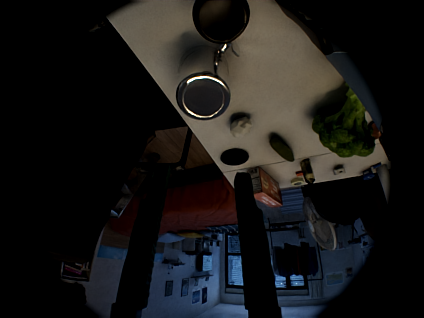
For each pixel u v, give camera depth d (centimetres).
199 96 25.2
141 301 7.3
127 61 51.8
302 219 454.3
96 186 55.9
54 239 41.9
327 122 35.0
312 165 60.7
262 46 26.8
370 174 59.1
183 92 24.5
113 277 218.6
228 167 64.2
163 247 327.7
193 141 165.2
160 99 65.9
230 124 44.2
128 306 6.8
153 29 24.8
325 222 108.1
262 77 32.1
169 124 77.5
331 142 32.7
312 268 355.0
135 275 7.9
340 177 68.6
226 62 29.2
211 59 24.7
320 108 37.6
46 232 39.3
